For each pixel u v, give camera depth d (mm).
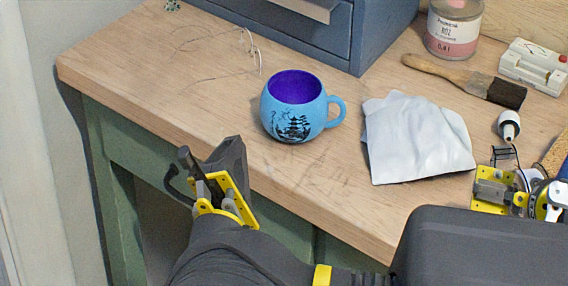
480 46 1254
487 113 1105
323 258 1047
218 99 1117
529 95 1144
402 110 1008
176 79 1156
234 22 1289
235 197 689
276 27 1231
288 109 996
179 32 1267
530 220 392
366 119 1032
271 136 1050
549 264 367
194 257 419
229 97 1122
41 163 1248
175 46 1232
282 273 403
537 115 1104
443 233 382
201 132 1054
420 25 1305
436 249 373
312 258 1051
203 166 683
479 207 789
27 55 1149
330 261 1016
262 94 1033
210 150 1042
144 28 1275
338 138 1050
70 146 1342
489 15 1255
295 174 988
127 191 1370
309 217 971
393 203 949
